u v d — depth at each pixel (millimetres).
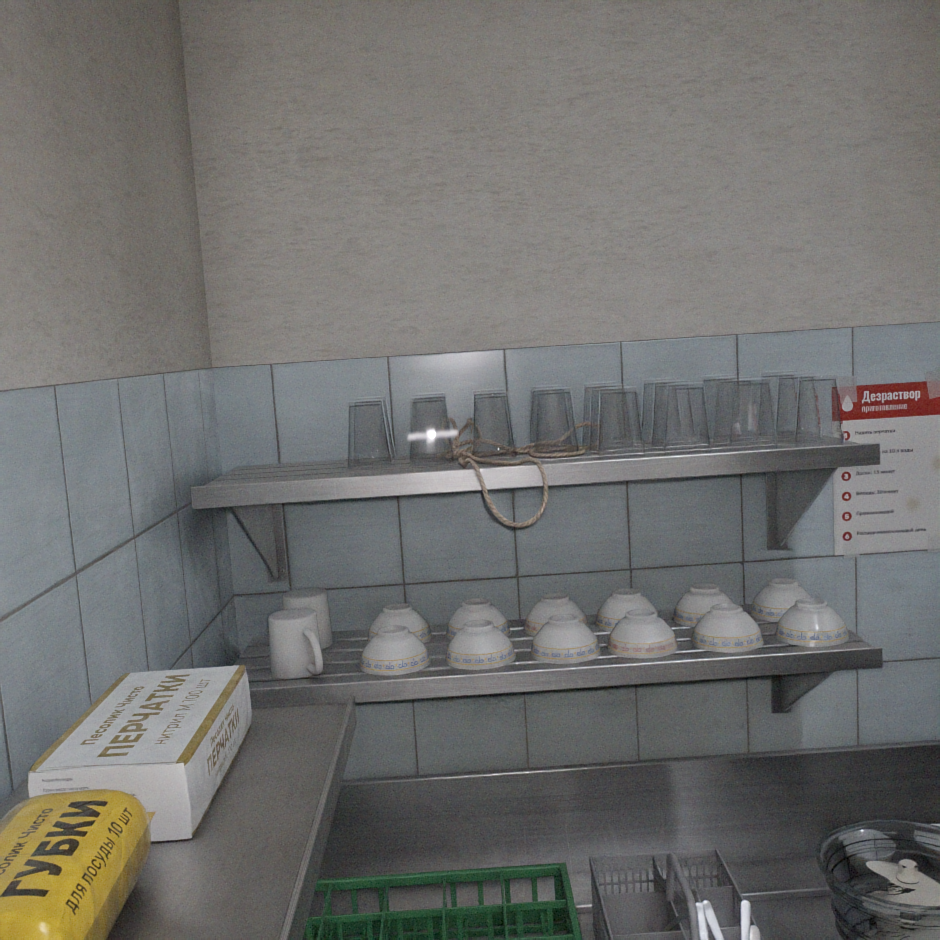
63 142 1122
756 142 1716
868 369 1768
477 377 1759
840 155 1721
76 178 1155
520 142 1710
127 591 1239
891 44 1699
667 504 1792
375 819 1832
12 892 570
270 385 1755
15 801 854
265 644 1738
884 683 1840
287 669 1542
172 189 1564
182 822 765
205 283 1731
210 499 1446
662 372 1763
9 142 981
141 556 1302
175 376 1514
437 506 1786
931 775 1839
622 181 1721
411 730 1837
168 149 1555
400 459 1702
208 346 1731
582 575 1806
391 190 1716
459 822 1836
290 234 1723
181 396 1540
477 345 1752
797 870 1813
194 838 769
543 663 1539
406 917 1590
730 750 1852
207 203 1714
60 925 552
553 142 1711
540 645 1555
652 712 1840
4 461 927
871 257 1743
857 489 1793
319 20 1680
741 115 1710
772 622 1683
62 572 1044
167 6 1601
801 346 1761
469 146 1709
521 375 1759
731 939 1452
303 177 1711
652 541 1800
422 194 1718
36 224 1034
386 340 1748
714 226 1732
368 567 1798
